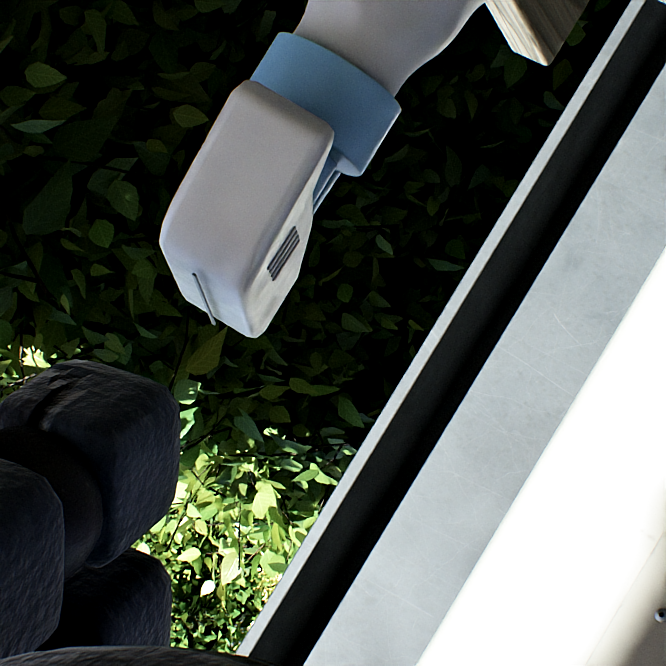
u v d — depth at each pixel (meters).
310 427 2.832
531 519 0.963
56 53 1.883
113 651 0.099
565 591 0.941
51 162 1.921
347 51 0.440
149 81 2.082
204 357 2.266
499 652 0.943
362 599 1.549
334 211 2.437
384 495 1.562
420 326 2.795
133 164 2.031
